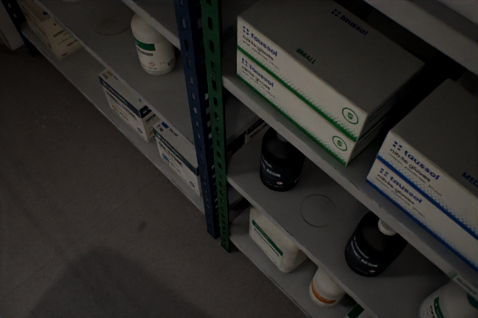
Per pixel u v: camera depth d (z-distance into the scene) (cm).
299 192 113.4
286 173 105.0
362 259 96.6
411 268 104.9
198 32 81.6
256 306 155.5
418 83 82.7
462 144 60.4
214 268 161.4
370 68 66.2
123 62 131.6
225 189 121.4
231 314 154.3
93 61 184.3
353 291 102.4
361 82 65.0
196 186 151.9
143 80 128.7
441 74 83.7
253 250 149.0
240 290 158.0
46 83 197.7
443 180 59.4
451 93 64.3
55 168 178.9
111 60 131.9
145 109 152.0
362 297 101.8
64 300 155.8
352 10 90.8
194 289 158.0
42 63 202.7
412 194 66.4
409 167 63.0
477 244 62.7
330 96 65.9
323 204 112.0
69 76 180.7
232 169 116.1
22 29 191.7
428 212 66.3
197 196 157.6
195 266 161.6
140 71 130.2
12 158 180.7
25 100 193.5
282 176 106.2
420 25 45.2
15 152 181.9
